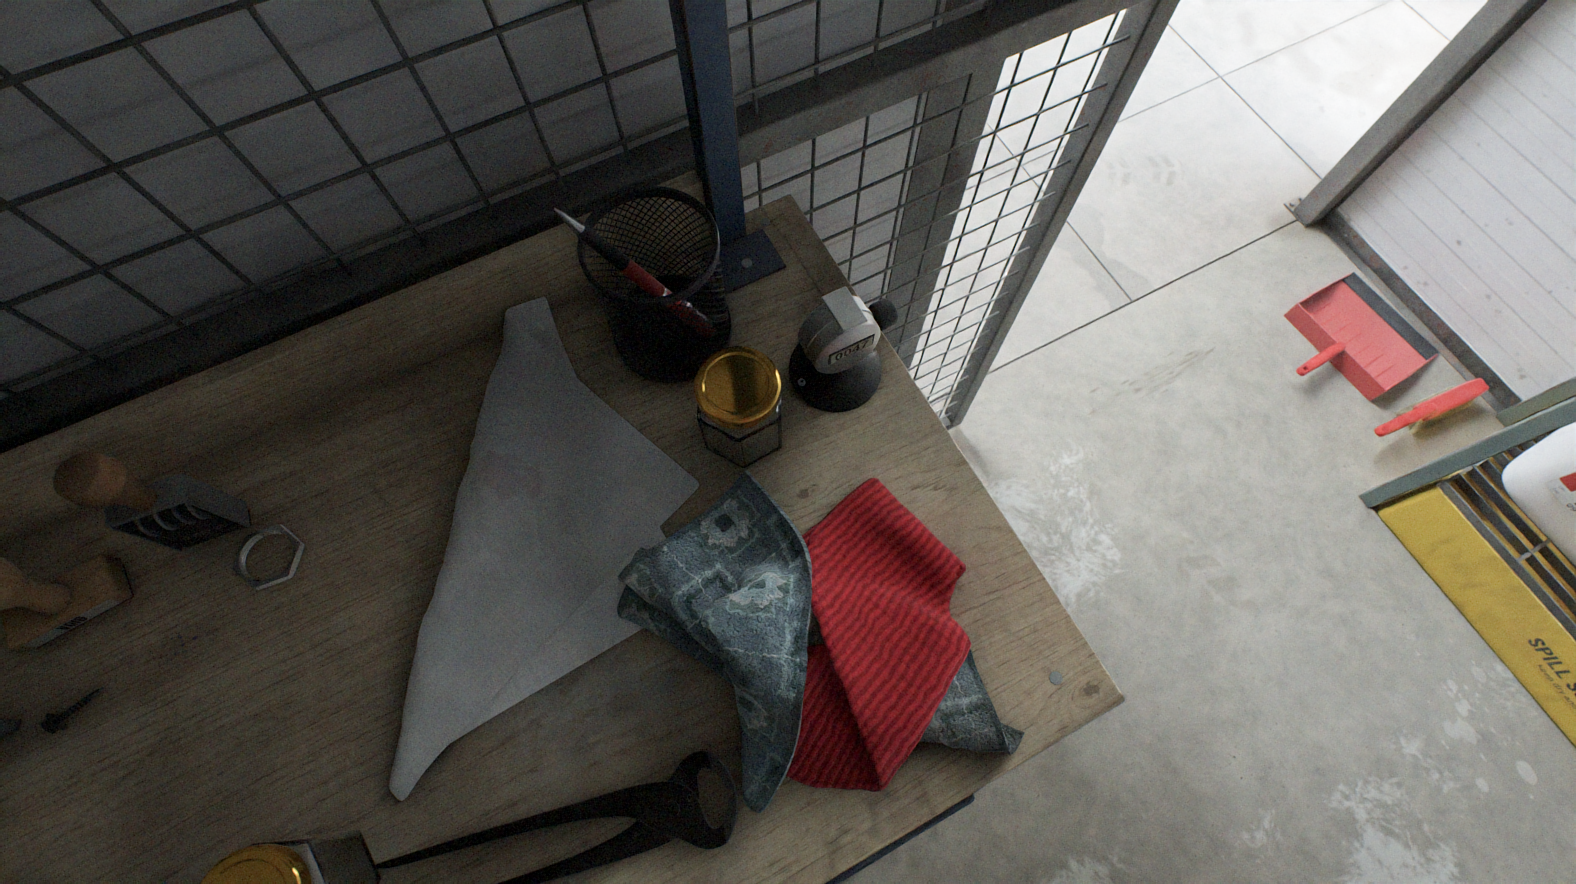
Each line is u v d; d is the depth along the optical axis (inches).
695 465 18.86
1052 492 56.92
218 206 17.23
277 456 18.95
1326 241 65.25
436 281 18.04
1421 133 56.04
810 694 15.82
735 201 19.80
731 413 16.53
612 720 16.67
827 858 15.68
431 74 17.01
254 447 19.04
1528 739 50.56
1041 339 61.73
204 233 16.05
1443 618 53.49
